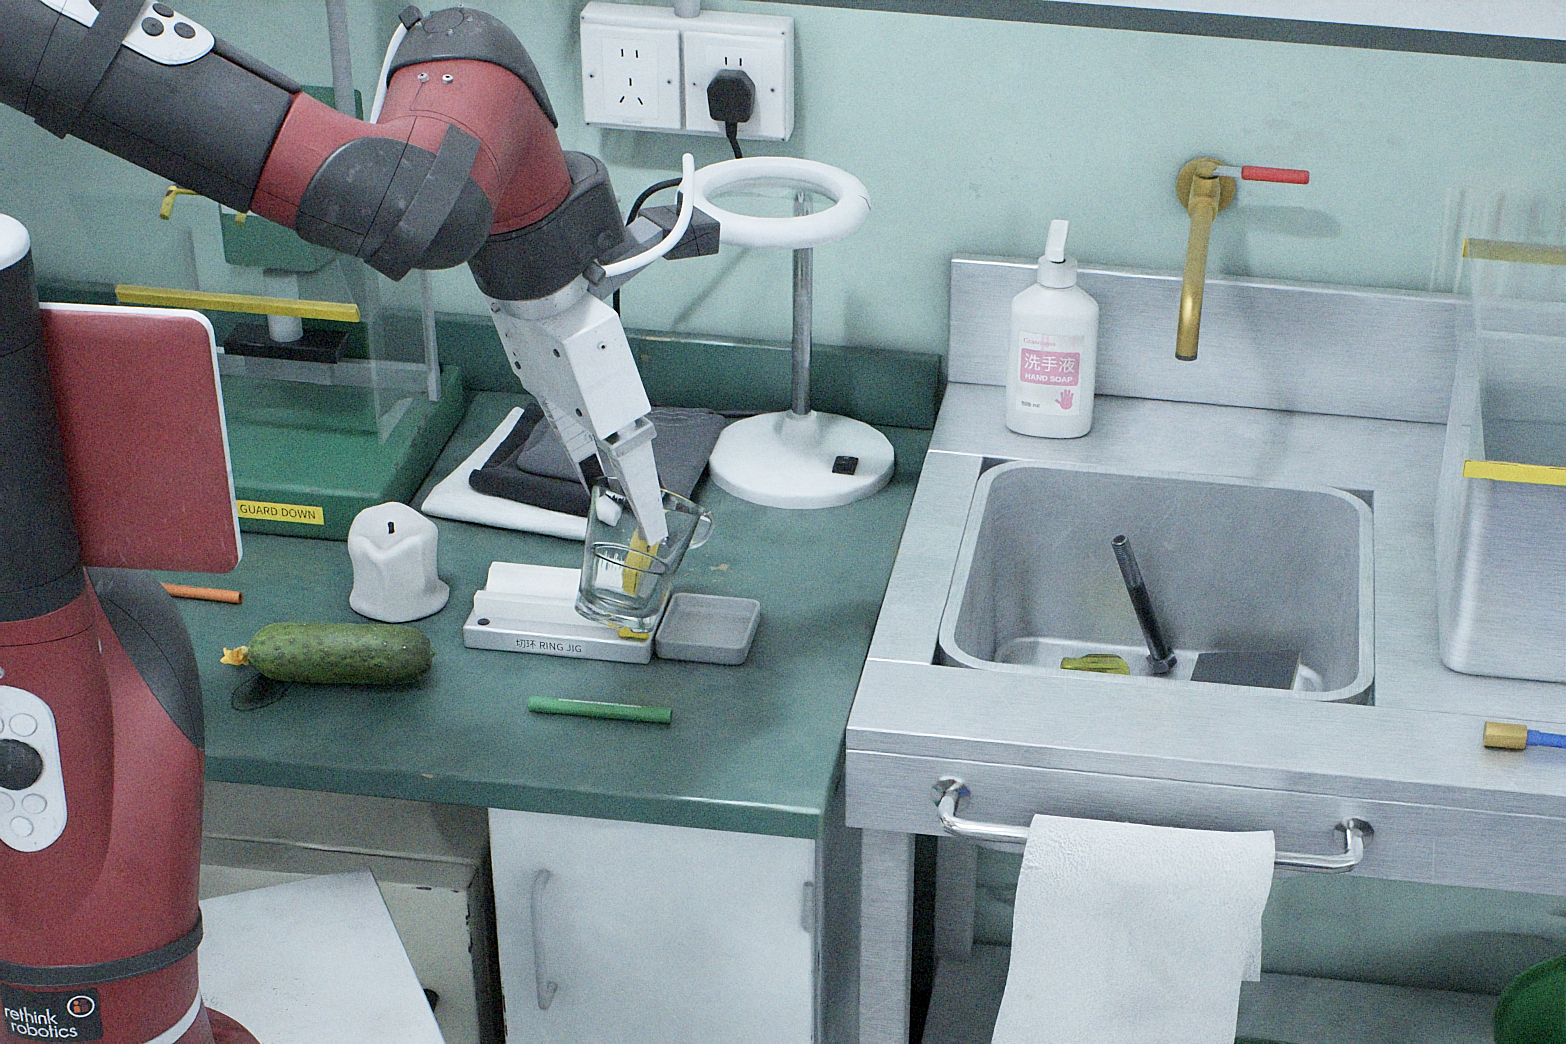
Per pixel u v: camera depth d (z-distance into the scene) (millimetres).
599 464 1964
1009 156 2397
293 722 2080
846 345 2517
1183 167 2383
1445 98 2326
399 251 1608
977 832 1993
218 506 1573
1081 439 2420
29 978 1670
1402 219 2390
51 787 1614
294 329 2327
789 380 2521
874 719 2024
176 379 1526
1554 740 2019
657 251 1803
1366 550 2273
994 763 2020
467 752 2056
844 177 2203
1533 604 2069
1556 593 2061
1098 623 2445
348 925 1986
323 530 2307
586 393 1804
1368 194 2381
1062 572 2423
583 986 2176
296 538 2316
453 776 2031
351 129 1579
